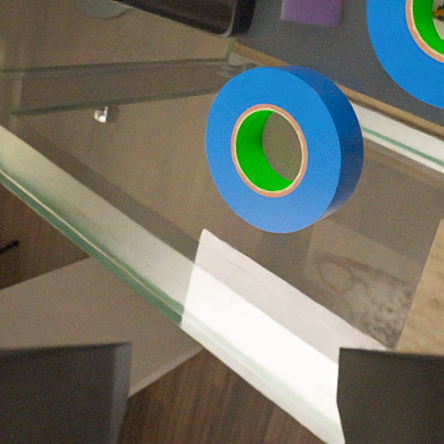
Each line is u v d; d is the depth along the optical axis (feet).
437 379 0.203
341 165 0.716
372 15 0.672
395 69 0.662
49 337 4.969
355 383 0.278
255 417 5.172
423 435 0.210
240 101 0.797
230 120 0.811
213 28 0.861
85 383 0.230
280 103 0.759
